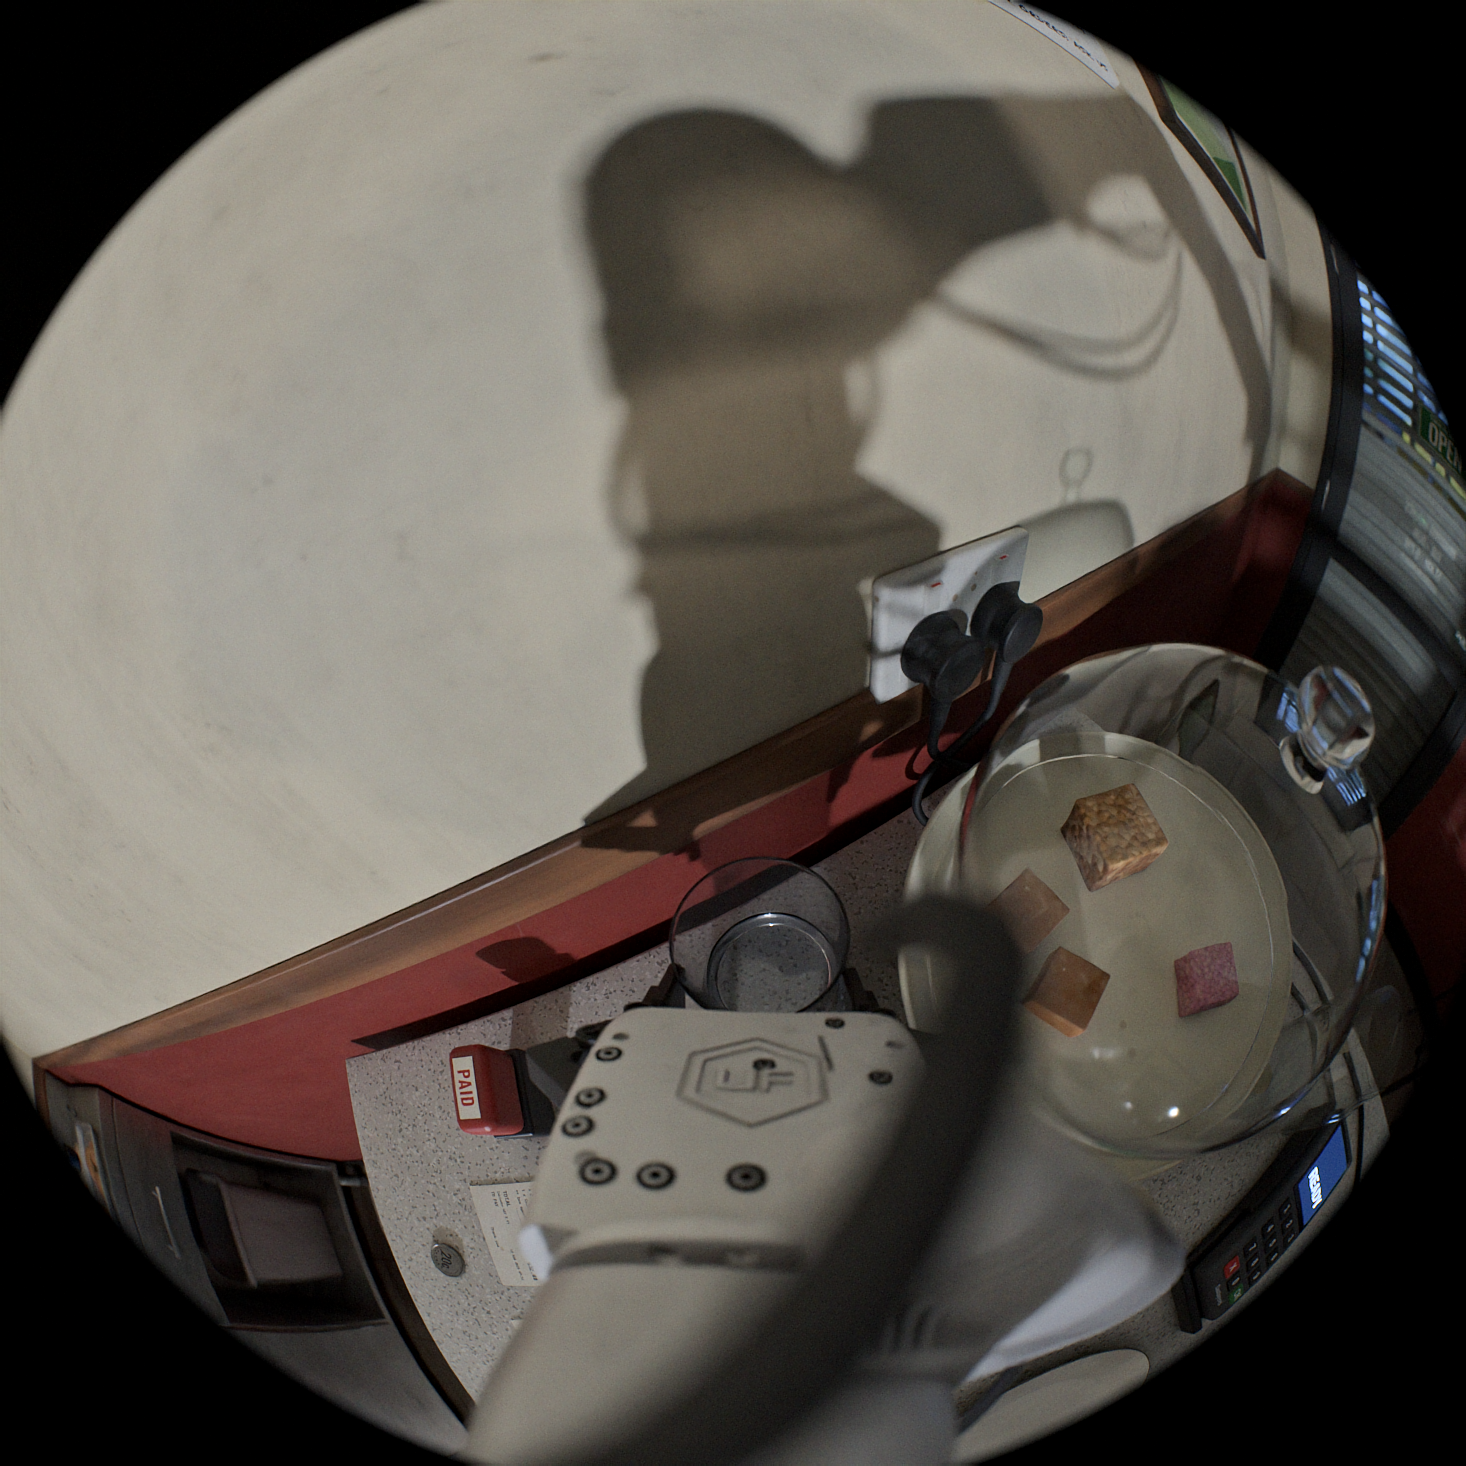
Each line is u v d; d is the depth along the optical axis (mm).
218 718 106
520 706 168
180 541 71
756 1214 56
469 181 53
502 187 59
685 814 237
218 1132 322
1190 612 577
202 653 92
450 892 205
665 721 204
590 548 144
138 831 97
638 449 130
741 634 193
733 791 242
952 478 186
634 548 150
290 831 146
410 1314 337
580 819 218
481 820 191
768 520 165
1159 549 331
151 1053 149
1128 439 221
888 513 185
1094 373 173
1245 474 414
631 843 233
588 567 147
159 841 107
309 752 134
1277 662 863
